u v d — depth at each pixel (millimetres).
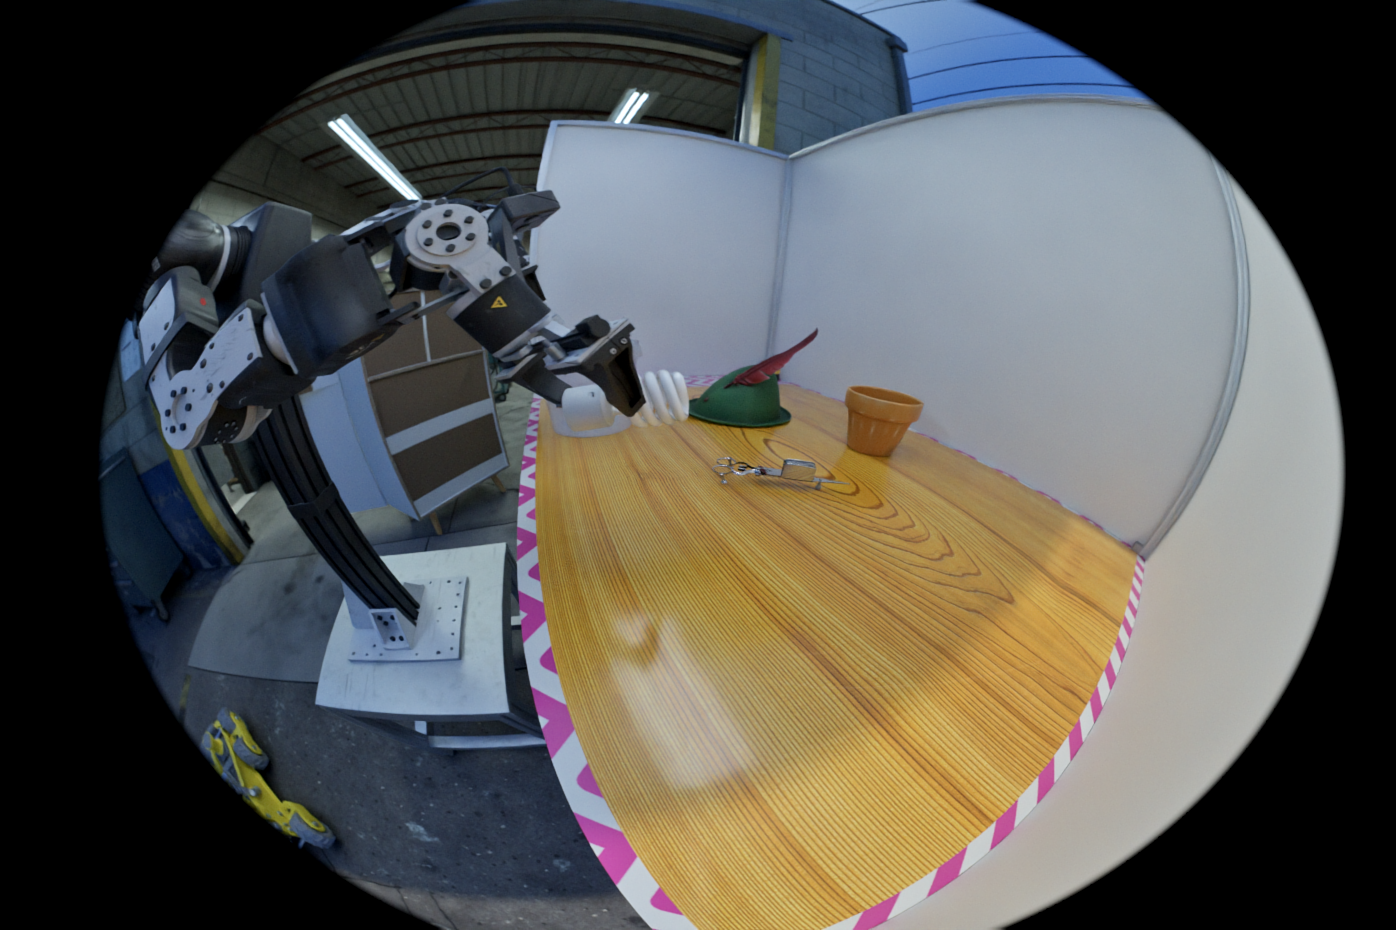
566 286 831
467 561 587
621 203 725
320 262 70
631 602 265
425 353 956
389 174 986
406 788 242
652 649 222
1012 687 166
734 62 589
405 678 305
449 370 1097
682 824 93
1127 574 262
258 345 60
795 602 276
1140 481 308
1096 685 134
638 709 173
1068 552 326
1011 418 542
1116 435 344
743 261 995
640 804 104
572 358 169
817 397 996
